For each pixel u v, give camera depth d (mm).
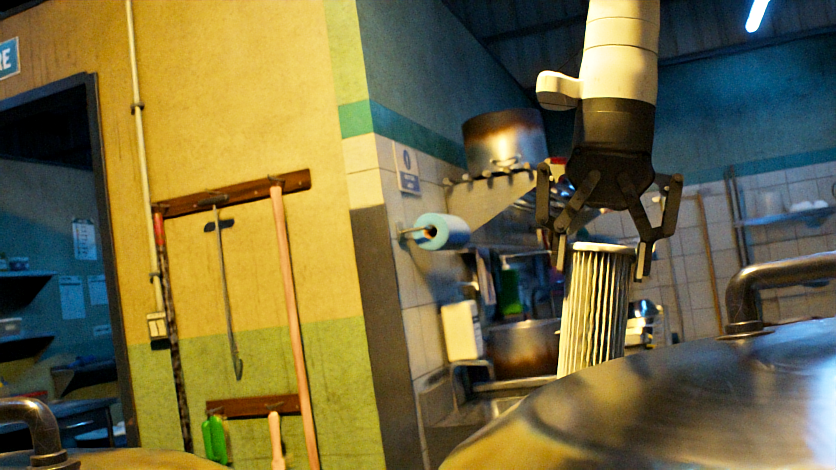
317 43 2072
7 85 2489
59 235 4785
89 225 5069
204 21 2204
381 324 1990
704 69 5120
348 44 2040
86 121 7078
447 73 2909
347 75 2040
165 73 2250
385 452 1983
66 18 2398
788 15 4960
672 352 427
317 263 2064
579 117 670
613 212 5332
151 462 492
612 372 390
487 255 2779
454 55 3077
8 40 2487
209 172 2189
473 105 3266
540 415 309
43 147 7243
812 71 4872
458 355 2256
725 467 196
